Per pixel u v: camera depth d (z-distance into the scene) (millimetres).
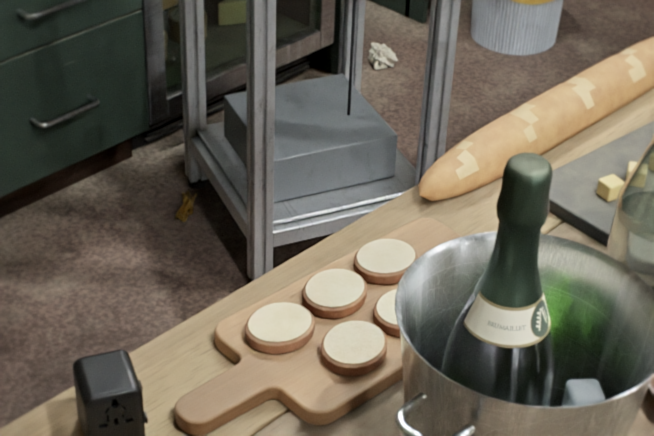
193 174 2722
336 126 2506
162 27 2663
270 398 1128
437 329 1022
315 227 2430
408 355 911
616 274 979
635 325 967
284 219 2412
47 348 2309
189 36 2527
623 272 973
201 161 2621
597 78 1539
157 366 1163
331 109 2560
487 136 1419
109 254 2547
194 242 2590
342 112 2552
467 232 1354
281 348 1150
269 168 2301
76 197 2709
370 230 1351
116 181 2764
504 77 3214
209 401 1102
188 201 2678
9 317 2376
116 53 2576
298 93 2609
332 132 2487
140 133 2863
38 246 2561
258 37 2134
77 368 1055
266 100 2215
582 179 1415
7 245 2560
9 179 2511
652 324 941
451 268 1001
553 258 1008
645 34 3443
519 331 917
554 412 850
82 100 2563
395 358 1157
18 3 2339
